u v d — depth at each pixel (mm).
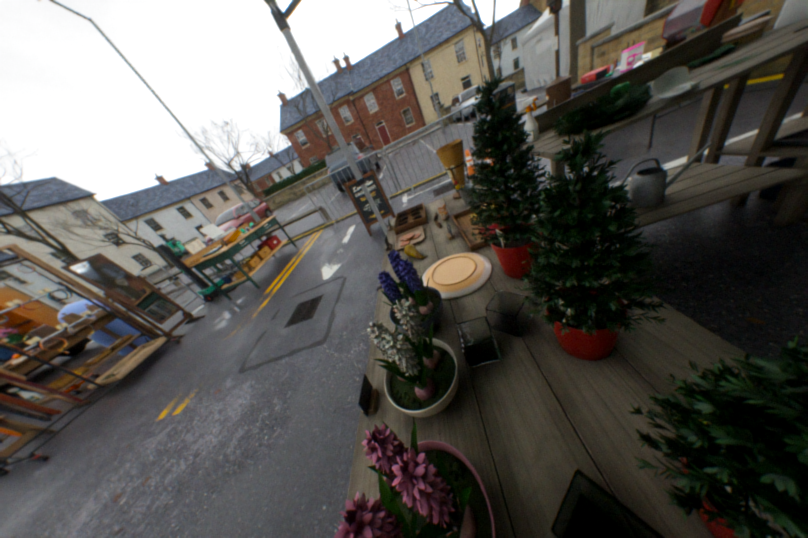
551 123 1476
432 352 517
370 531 227
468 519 312
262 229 4779
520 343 569
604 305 365
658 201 1386
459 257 944
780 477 179
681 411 263
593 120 1140
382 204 3922
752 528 205
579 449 387
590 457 376
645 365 441
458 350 623
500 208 608
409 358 428
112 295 3391
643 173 1433
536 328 583
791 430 202
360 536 225
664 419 263
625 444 373
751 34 1210
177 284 7415
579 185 315
